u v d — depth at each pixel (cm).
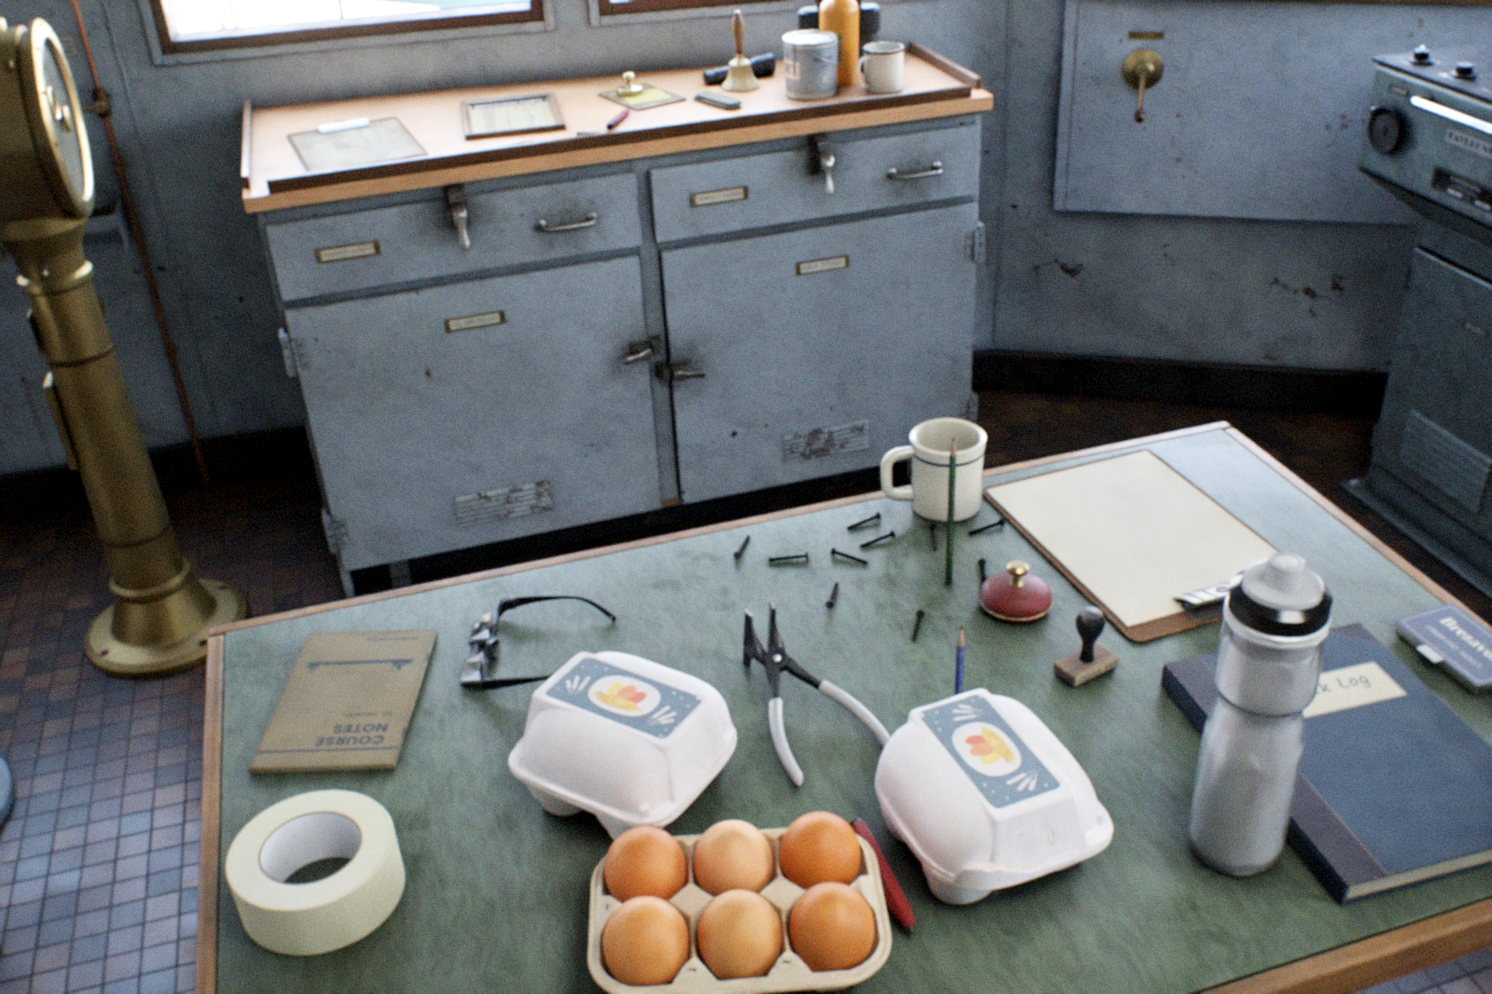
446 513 293.9
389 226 261.0
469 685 133.2
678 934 97.3
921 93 279.8
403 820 117.8
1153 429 346.2
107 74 295.8
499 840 115.3
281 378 337.6
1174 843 111.5
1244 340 347.5
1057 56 323.0
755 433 307.1
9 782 249.2
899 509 156.8
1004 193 342.6
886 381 310.7
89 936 220.1
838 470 318.5
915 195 290.5
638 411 295.8
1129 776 118.4
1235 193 321.9
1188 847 111.1
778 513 157.4
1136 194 327.4
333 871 113.1
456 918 108.3
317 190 253.6
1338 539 147.6
